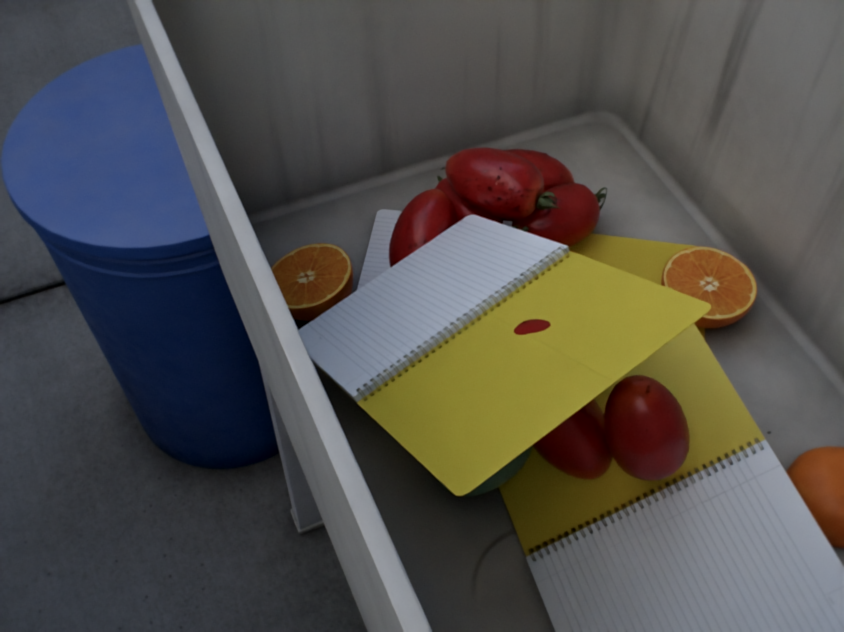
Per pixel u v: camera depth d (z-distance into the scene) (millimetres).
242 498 1293
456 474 498
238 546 1251
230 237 455
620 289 572
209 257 977
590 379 514
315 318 750
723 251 772
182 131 545
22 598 1211
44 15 1975
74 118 1047
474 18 795
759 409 718
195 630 1183
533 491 666
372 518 326
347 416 718
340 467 338
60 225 949
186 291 1006
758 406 720
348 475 336
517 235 684
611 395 586
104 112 1053
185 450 1288
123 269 973
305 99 784
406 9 763
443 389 568
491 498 675
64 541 1258
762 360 746
